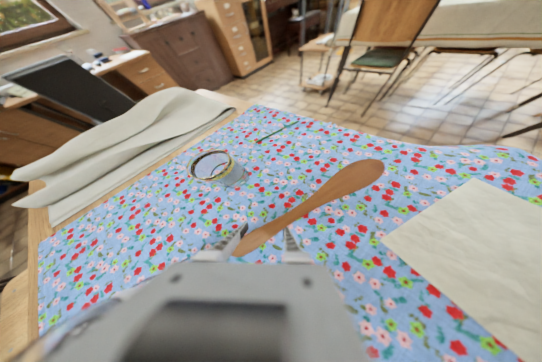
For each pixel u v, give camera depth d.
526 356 0.113
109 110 1.024
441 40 0.696
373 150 0.247
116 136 0.381
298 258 0.101
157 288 0.074
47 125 1.210
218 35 1.665
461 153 0.217
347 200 0.206
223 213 0.227
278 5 1.800
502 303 0.129
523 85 1.161
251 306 0.056
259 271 0.086
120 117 0.381
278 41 2.425
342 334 0.051
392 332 0.131
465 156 0.212
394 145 0.245
